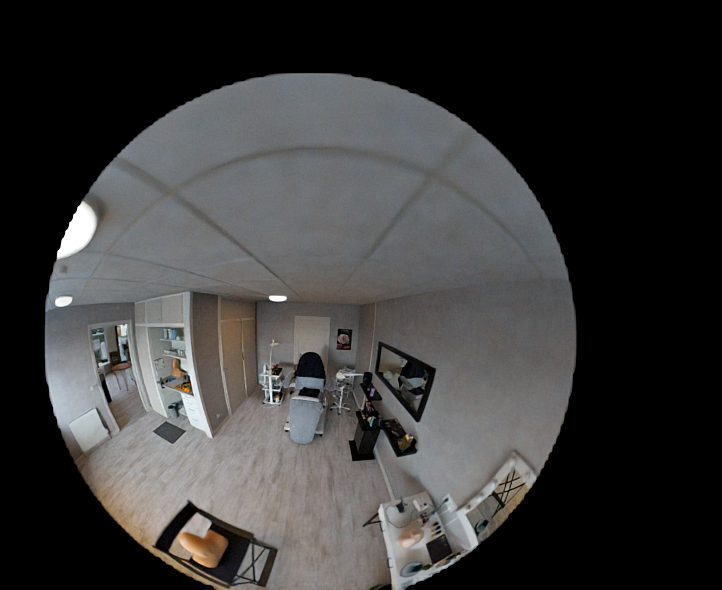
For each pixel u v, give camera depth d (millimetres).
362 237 504
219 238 490
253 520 840
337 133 97
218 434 2200
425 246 444
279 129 87
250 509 984
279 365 4493
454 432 693
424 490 703
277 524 845
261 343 4421
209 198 242
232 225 410
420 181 159
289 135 104
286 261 870
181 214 264
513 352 338
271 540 619
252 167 175
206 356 2169
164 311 1720
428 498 583
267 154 150
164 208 203
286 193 280
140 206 137
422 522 378
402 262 680
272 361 4488
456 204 168
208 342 2219
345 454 2049
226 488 1196
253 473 1563
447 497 423
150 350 1912
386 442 1767
